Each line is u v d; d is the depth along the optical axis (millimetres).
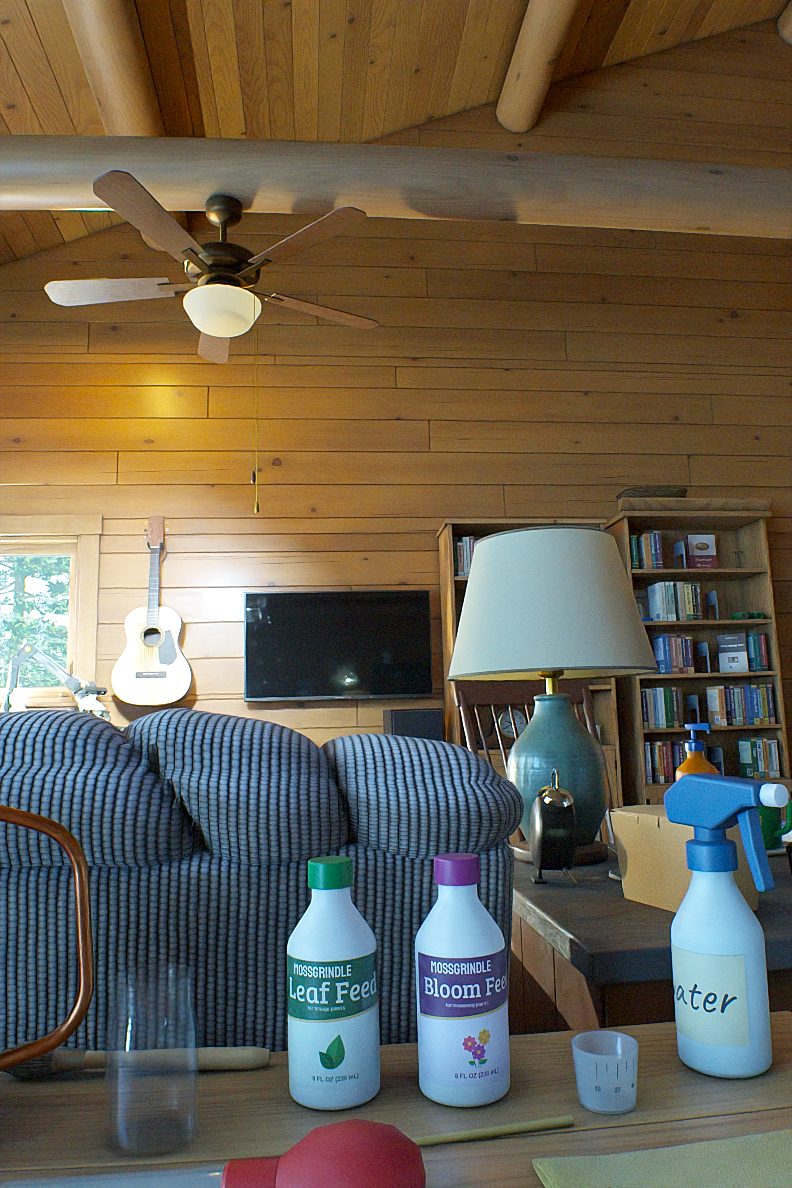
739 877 889
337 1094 498
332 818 701
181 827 695
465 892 532
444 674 4252
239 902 687
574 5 4006
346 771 742
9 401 4302
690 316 4803
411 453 4484
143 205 2476
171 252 2712
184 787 695
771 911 886
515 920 1096
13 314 4380
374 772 730
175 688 3989
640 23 4754
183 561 4262
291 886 694
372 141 4772
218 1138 467
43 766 690
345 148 2946
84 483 4273
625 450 4619
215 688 4176
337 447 4447
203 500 4325
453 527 4174
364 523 4395
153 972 673
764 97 5123
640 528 4502
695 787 572
